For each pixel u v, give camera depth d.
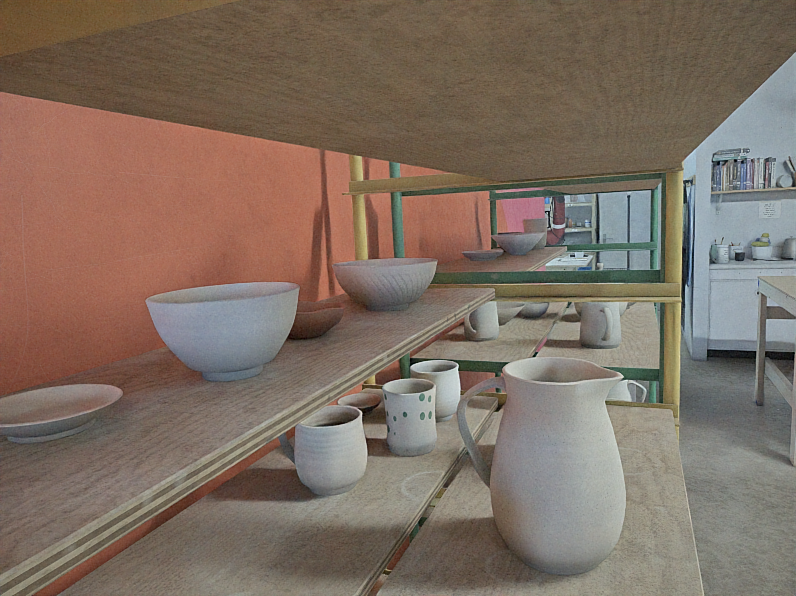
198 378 0.512
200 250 0.810
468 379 2.113
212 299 0.564
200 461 0.331
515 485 0.521
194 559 0.585
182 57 0.179
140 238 0.712
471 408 0.996
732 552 2.399
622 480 0.528
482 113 0.307
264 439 0.388
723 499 2.830
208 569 0.567
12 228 0.566
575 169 0.780
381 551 0.582
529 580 0.523
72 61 0.177
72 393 0.433
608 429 0.522
